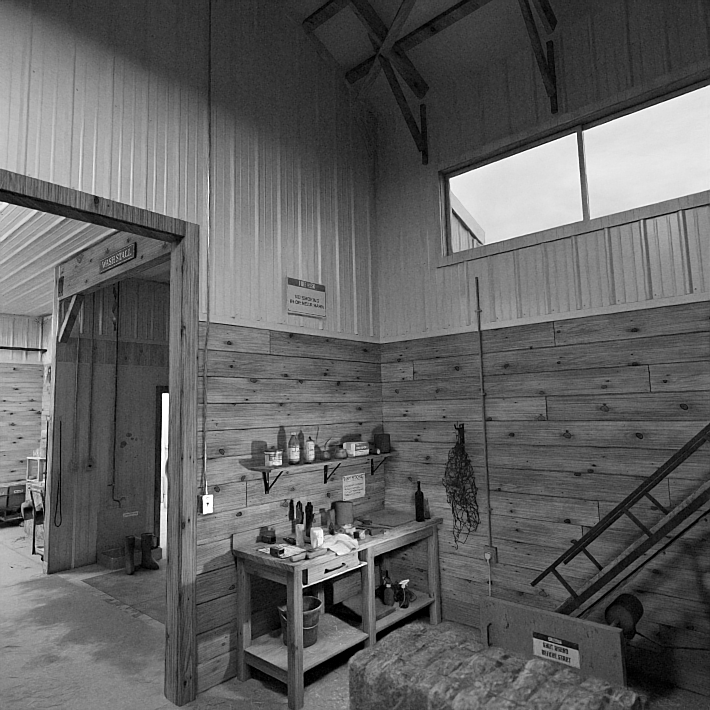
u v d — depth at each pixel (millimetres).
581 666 2793
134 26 3348
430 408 4569
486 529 4137
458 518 4244
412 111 4918
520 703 1589
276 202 4145
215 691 3307
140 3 3396
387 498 4824
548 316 3901
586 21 3858
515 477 4003
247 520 3664
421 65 4697
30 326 9341
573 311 3779
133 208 3205
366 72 4807
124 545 6495
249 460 3724
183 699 3162
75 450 6166
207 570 3393
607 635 2717
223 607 3457
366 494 4651
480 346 4248
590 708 1561
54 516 5936
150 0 3442
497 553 4062
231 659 3467
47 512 5952
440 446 4475
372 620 3645
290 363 4105
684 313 3315
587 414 3675
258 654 3360
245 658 3433
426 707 1700
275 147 4191
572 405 3749
